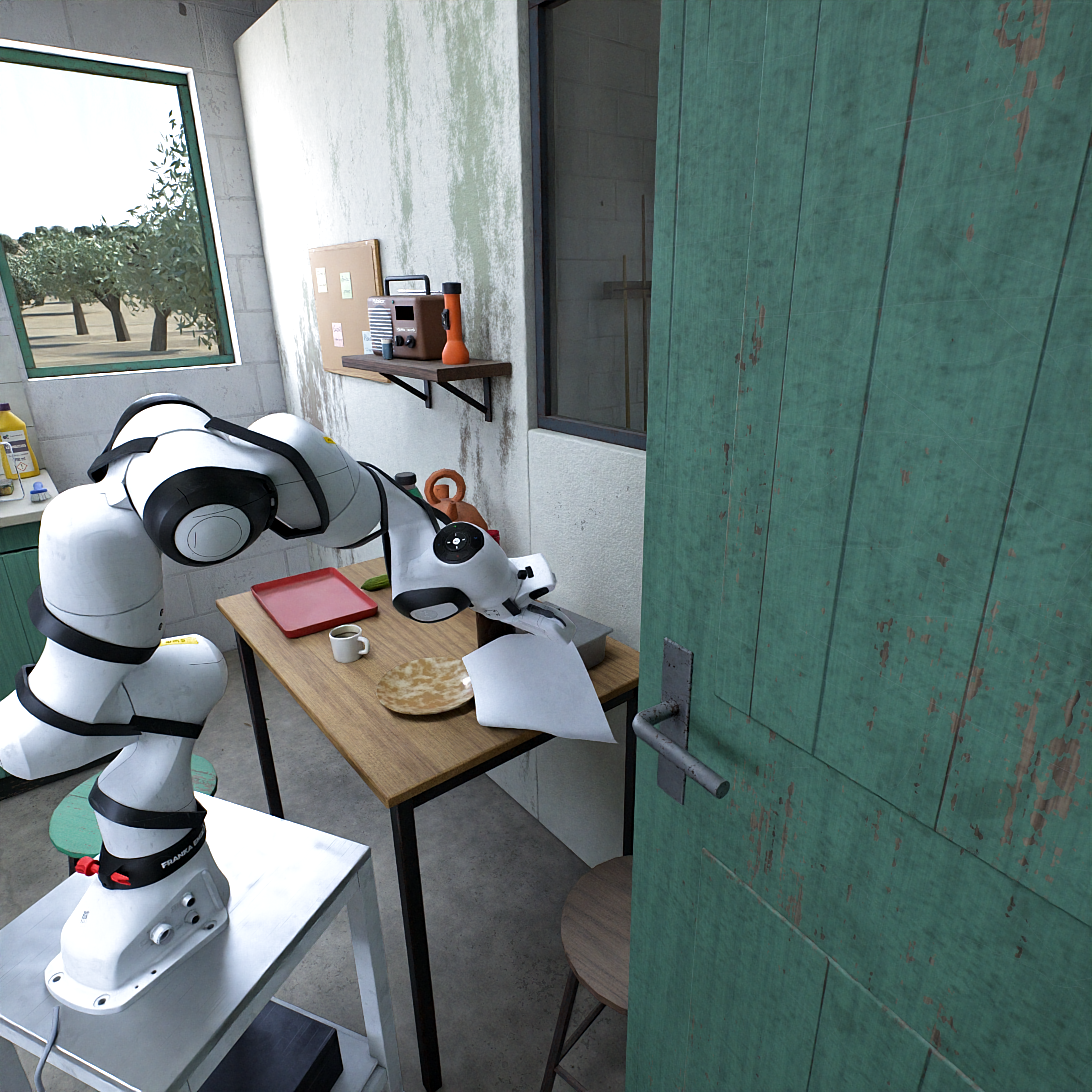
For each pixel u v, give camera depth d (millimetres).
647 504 673
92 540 662
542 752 1916
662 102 555
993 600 414
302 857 1047
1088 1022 420
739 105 496
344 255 2120
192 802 916
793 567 535
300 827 1106
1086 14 324
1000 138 363
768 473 537
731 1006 719
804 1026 631
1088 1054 424
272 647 1507
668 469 638
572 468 1529
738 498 568
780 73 461
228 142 2540
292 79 2160
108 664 744
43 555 674
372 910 1091
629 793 1512
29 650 2049
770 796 612
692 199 549
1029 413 378
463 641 1515
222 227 2598
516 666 1243
